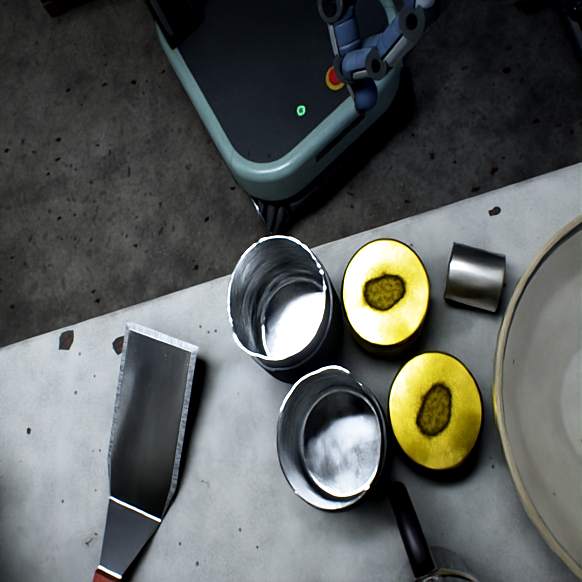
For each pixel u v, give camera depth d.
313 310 0.505
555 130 1.334
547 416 0.432
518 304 0.398
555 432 0.432
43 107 1.669
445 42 1.435
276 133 1.197
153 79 1.604
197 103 1.258
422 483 0.460
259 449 0.494
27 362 0.559
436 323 0.481
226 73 1.251
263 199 1.287
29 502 0.531
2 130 1.685
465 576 0.333
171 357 0.489
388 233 0.505
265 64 1.234
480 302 0.450
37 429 0.543
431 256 0.493
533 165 1.329
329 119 1.177
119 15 1.672
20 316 1.552
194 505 0.497
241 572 0.477
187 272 1.469
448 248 0.491
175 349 0.487
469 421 0.414
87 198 1.576
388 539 0.458
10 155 1.662
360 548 0.461
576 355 0.447
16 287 1.572
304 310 0.507
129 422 0.504
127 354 0.501
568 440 0.436
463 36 1.427
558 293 0.429
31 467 0.537
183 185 1.519
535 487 0.390
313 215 1.424
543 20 1.390
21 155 1.653
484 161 1.356
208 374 0.516
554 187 0.481
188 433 0.510
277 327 0.510
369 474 0.469
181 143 1.545
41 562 0.517
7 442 0.547
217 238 1.469
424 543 0.344
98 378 0.539
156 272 1.488
